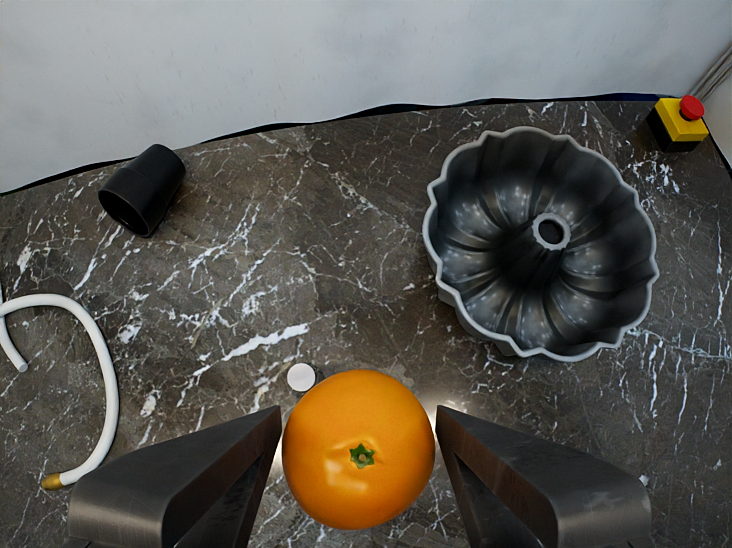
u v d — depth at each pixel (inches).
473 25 18.31
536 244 16.78
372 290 20.07
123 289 20.10
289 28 17.16
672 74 22.74
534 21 18.46
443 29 18.56
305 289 20.10
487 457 3.71
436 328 19.47
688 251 20.72
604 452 17.40
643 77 23.03
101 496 2.45
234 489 4.24
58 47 14.68
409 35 19.08
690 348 18.90
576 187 20.24
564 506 2.50
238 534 3.76
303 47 18.26
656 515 16.20
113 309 19.75
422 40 19.34
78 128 19.66
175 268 20.46
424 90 22.59
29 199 22.03
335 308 19.80
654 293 19.92
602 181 18.83
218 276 20.32
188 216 21.41
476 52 20.09
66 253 20.79
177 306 19.82
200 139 22.71
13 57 14.54
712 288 19.97
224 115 21.62
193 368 18.85
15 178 21.52
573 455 3.28
